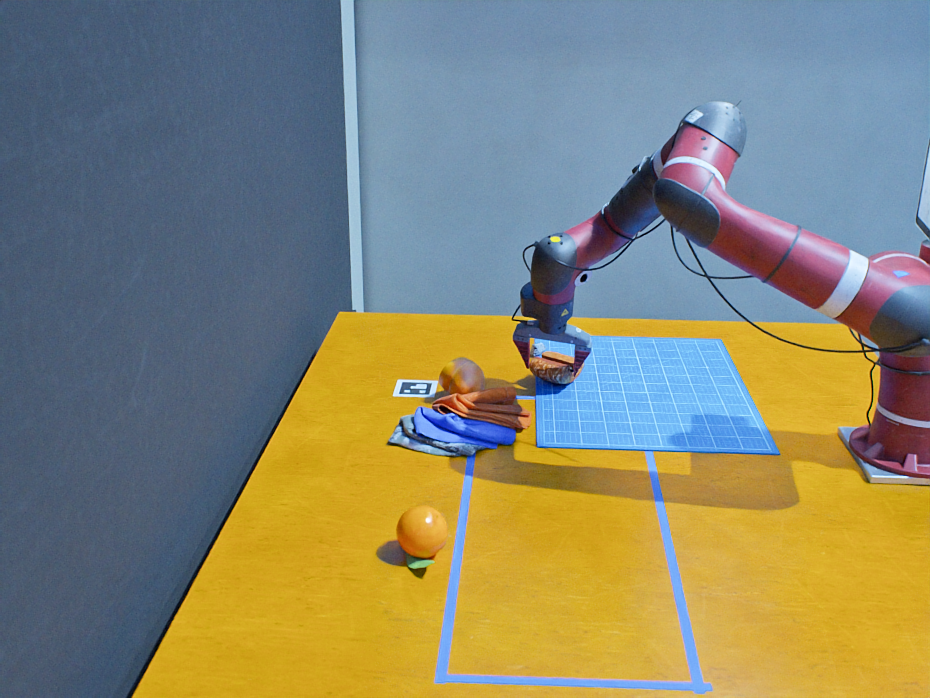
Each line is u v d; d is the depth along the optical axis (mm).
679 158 1556
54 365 1129
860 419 1988
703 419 1976
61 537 1157
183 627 1355
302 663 1287
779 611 1397
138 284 1376
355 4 3116
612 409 2017
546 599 1420
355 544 1551
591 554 1529
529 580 1463
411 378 2169
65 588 1171
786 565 1504
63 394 1154
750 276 1617
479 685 1250
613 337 2405
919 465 1752
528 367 2124
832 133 3184
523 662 1292
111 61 1267
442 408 1987
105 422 1275
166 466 1506
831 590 1445
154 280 1437
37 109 1075
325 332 2757
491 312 3458
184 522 1595
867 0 3037
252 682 1253
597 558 1518
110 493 1297
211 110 1685
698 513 1645
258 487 1716
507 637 1339
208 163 1675
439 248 3385
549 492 1707
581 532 1587
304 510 1645
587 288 3410
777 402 2063
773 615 1388
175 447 1544
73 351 1177
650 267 3372
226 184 1782
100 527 1267
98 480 1258
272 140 2109
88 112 1203
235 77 1823
